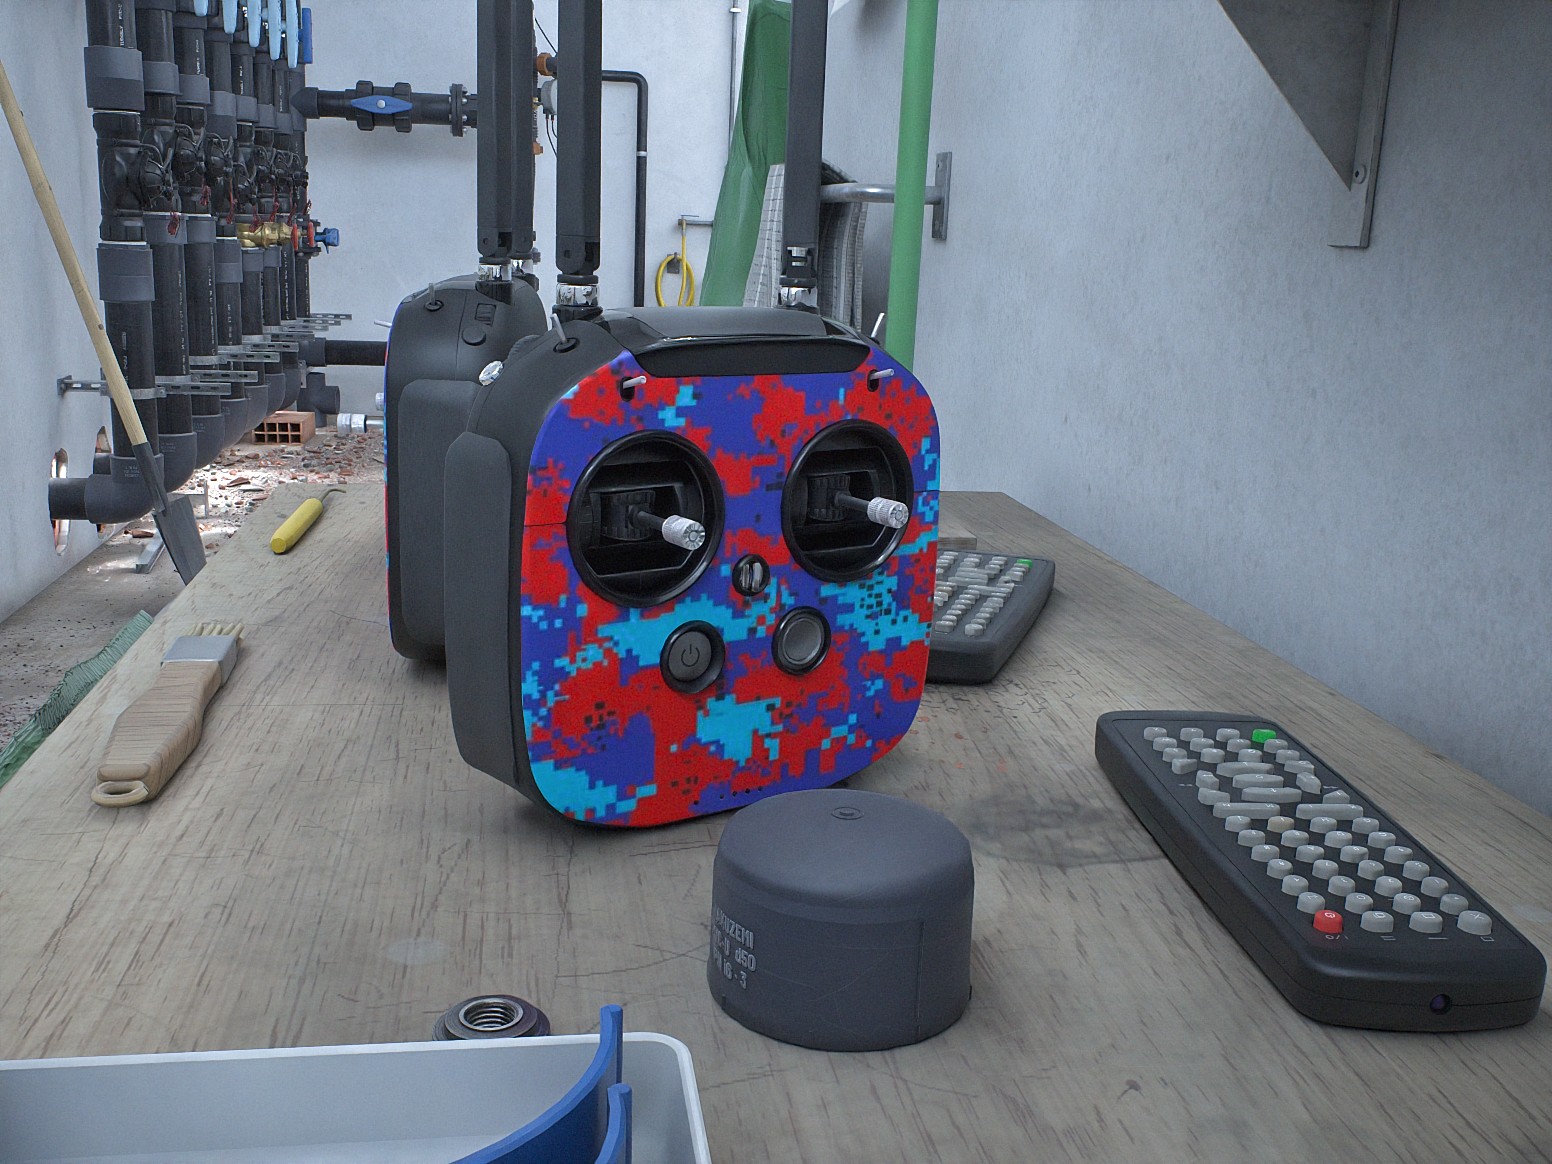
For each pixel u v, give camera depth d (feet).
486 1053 0.915
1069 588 2.501
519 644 1.315
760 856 1.088
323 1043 1.059
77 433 13.420
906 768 1.641
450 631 1.372
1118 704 1.894
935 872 1.080
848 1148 0.963
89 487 12.730
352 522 2.794
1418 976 1.111
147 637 2.015
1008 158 3.589
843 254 4.600
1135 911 1.317
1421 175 1.927
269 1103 0.899
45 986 1.120
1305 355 2.214
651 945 1.220
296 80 20.894
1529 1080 1.073
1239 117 2.421
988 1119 1.000
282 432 20.302
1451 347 1.863
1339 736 1.805
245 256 17.511
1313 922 1.180
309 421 20.833
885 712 1.572
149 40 13.201
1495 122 1.779
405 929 1.231
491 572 1.319
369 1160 0.909
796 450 1.434
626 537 1.372
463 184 22.900
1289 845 1.329
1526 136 1.724
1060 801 1.564
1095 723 1.817
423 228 22.962
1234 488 2.436
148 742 1.517
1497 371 1.775
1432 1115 1.025
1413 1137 0.999
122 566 13.365
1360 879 1.265
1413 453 1.943
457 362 1.750
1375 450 2.030
